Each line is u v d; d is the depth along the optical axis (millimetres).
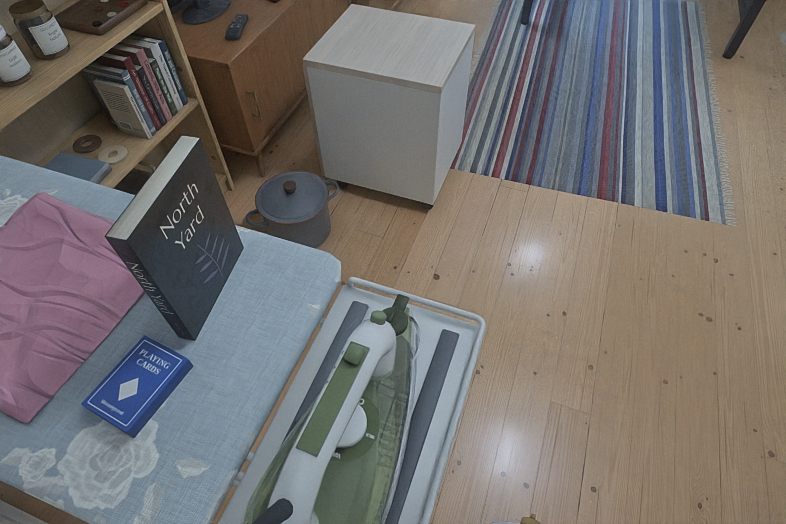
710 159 2124
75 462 496
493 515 1287
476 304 1684
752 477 1341
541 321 1642
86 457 499
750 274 1756
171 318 542
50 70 1205
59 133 1520
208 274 582
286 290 622
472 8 2963
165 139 1912
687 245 1838
